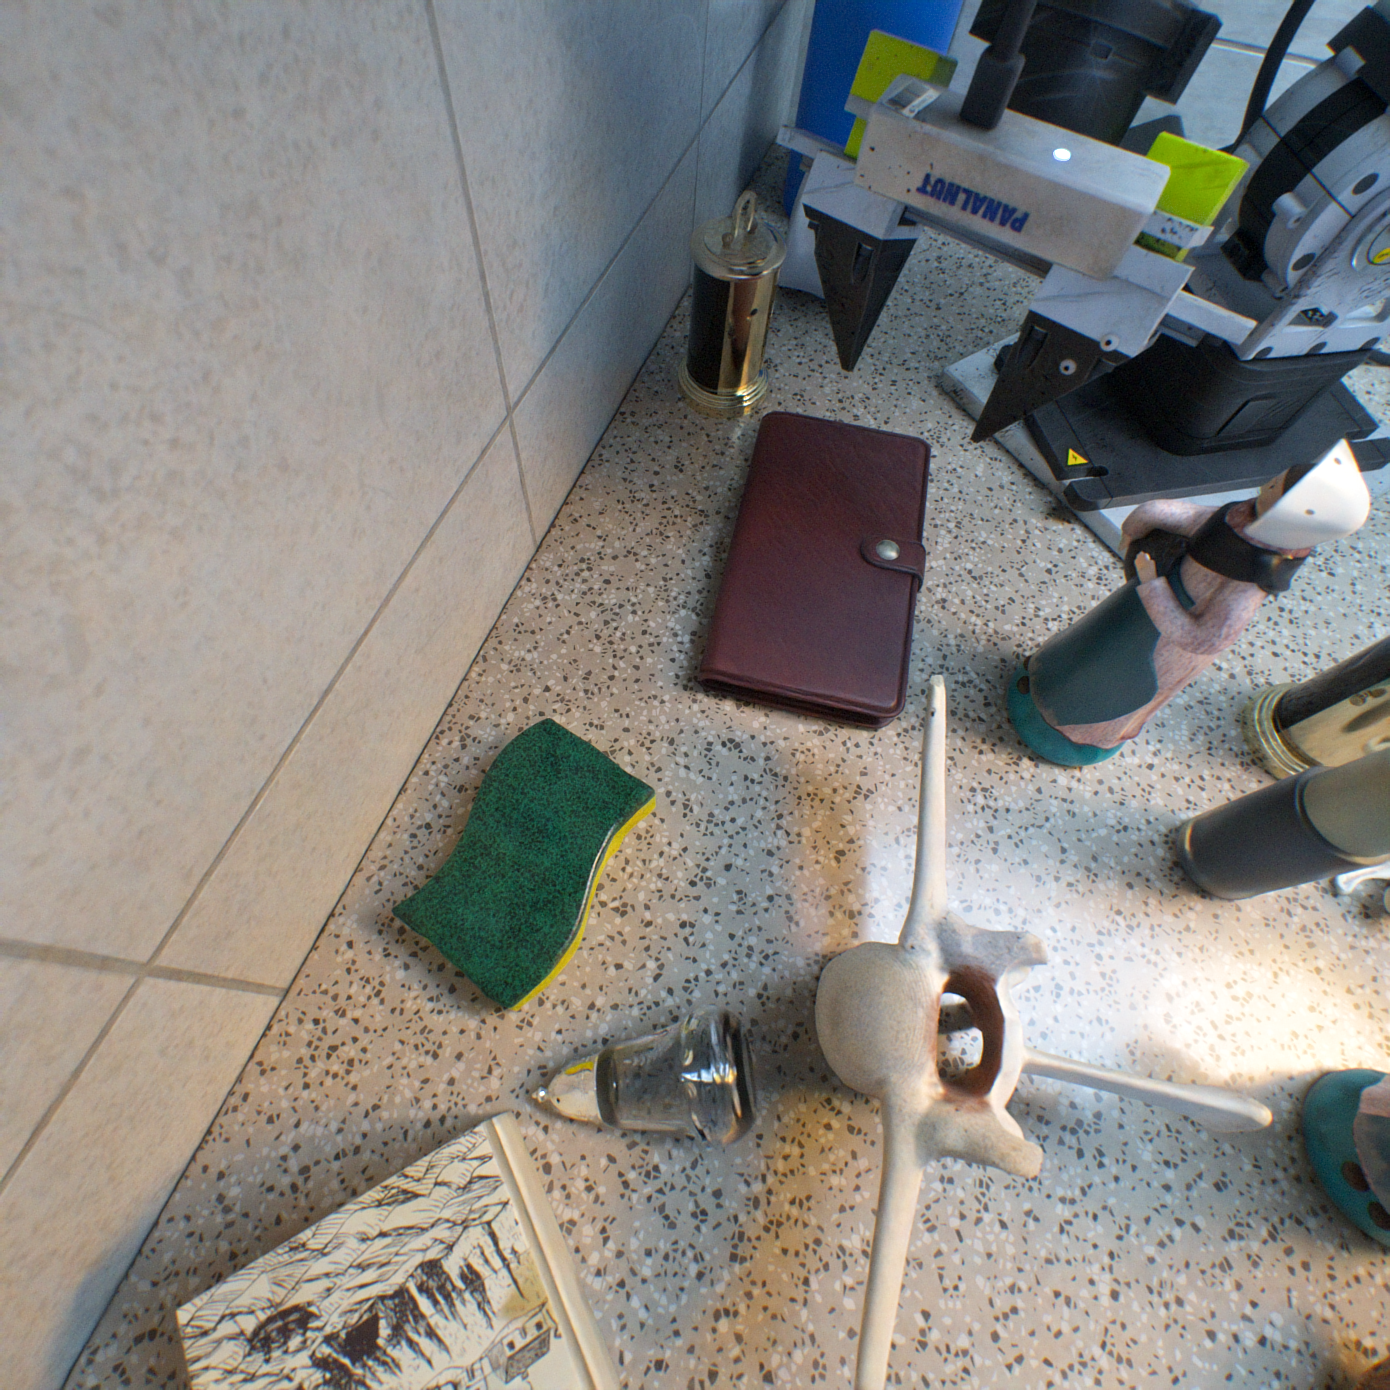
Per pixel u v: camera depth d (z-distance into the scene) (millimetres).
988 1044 283
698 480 457
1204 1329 278
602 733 380
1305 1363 274
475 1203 234
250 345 189
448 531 324
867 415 486
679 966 331
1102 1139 305
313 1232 230
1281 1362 274
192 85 153
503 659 397
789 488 429
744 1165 297
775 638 384
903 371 506
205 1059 280
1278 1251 290
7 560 150
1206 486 438
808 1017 323
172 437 176
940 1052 318
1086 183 222
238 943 275
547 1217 274
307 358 209
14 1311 227
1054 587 430
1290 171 336
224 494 198
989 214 241
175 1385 262
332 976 324
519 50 254
